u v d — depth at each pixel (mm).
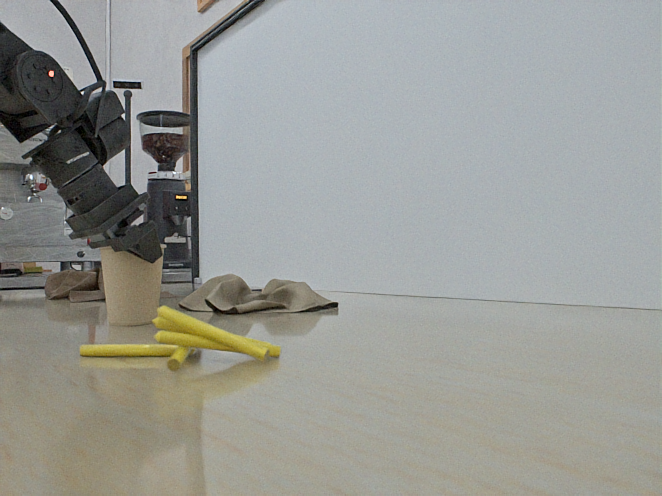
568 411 263
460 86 981
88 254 2107
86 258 2102
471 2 959
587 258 795
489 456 207
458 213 986
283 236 1447
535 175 863
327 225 1295
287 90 1432
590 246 792
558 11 828
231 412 274
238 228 1645
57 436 238
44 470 198
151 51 3729
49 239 2208
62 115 594
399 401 290
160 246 652
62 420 262
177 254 2323
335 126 1270
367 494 176
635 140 740
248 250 1597
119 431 245
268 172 1508
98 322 693
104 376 364
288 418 263
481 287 946
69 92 605
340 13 1255
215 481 188
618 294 759
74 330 614
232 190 1676
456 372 360
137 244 623
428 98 1042
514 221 893
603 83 774
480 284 947
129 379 354
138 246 624
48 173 615
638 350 423
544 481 182
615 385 312
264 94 1525
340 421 256
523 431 235
